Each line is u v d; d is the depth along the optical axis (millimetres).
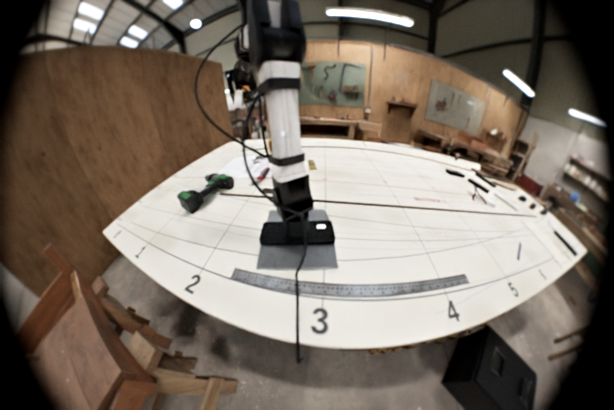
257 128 2428
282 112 209
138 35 3751
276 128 221
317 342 177
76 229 495
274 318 209
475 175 692
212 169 786
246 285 257
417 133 2599
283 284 261
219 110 2883
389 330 174
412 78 2017
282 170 250
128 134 1064
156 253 295
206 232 373
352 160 800
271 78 176
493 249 229
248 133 5023
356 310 212
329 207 455
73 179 463
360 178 614
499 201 415
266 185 585
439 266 246
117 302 377
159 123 1507
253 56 166
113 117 813
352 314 208
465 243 276
